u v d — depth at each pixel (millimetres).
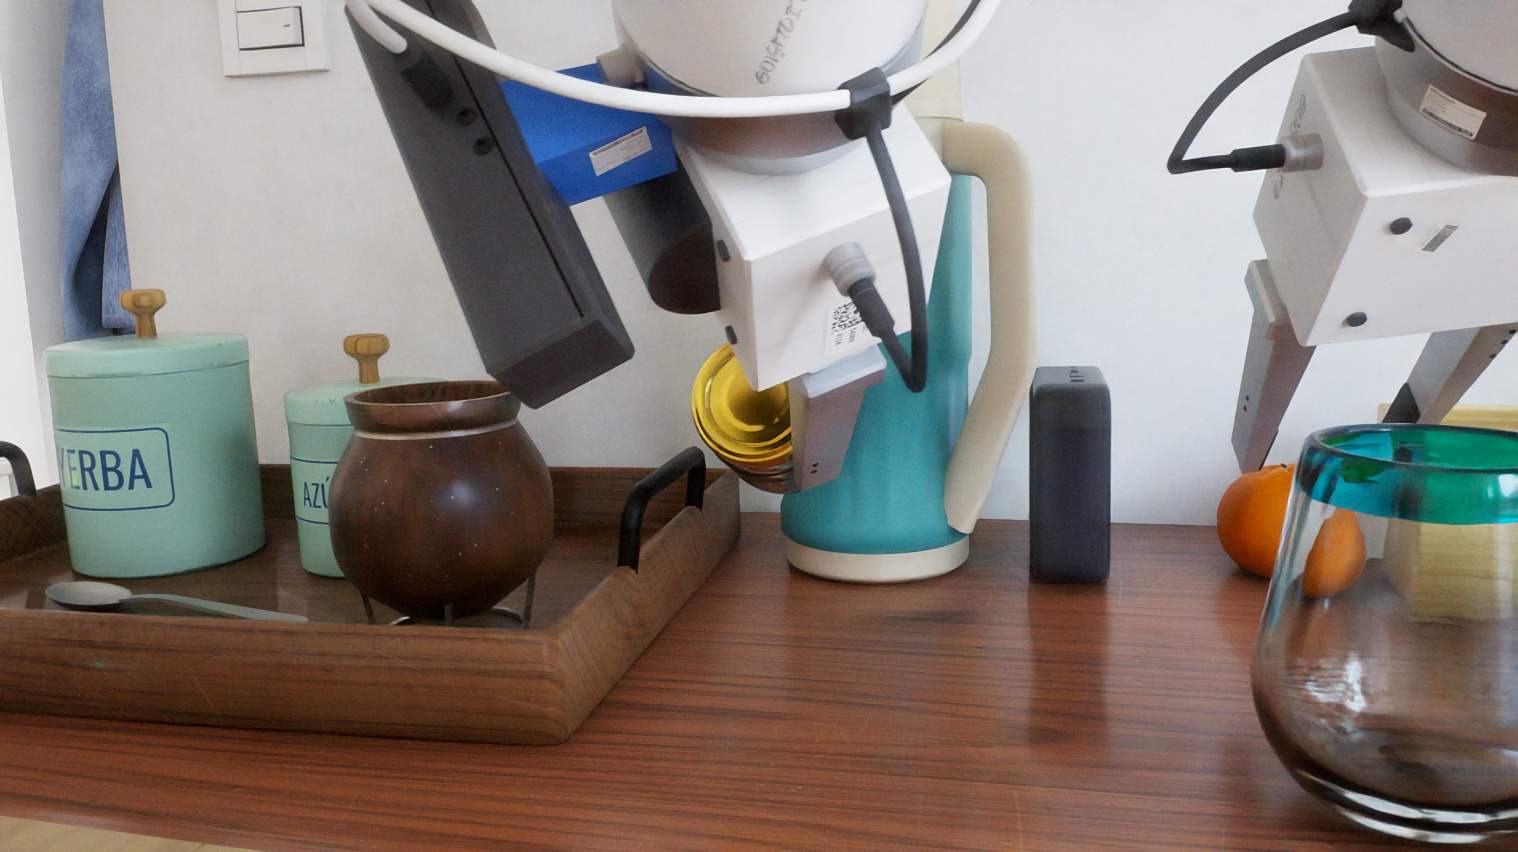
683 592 553
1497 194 346
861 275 317
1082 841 341
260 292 802
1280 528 553
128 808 376
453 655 411
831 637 510
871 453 567
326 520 587
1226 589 559
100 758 413
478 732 414
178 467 601
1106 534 552
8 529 636
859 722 424
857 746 405
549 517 495
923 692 449
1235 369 672
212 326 815
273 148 783
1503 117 316
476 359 775
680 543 547
